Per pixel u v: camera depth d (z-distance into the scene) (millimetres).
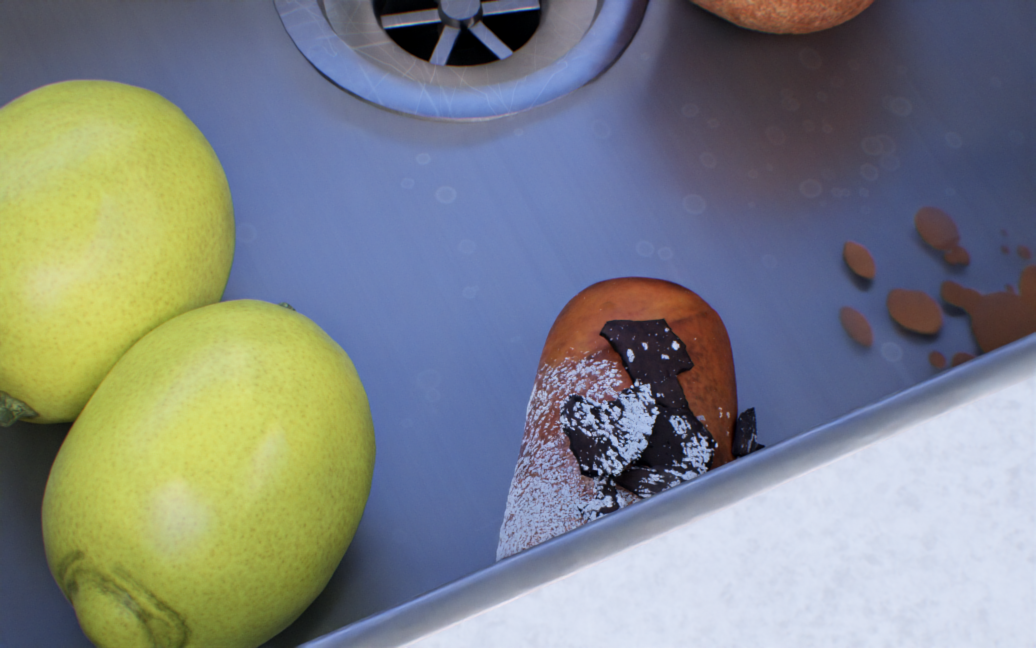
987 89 646
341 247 615
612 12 660
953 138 638
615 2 662
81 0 653
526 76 649
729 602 374
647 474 521
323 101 640
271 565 508
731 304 609
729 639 371
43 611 558
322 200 622
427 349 600
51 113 550
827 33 655
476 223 620
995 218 624
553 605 373
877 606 375
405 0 707
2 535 568
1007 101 644
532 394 555
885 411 392
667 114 640
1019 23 657
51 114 550
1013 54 652
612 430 522
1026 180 631
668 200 625
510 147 633
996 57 651
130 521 500
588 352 549
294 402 514
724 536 380
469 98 643
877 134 638
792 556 379
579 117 639
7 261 533
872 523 382
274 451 507
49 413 553
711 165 632
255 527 503
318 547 517
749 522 382
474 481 580
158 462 501
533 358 599
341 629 370
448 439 586
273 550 507
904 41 654
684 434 531
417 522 574
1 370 542
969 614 374
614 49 654
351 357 598
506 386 594
